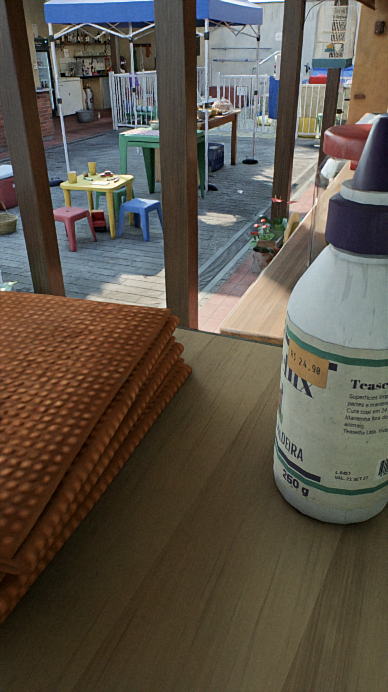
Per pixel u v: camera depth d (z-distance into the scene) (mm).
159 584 206
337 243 185
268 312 502
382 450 208
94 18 5901
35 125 2397
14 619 194
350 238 180
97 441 228
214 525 231
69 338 299
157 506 241
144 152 6028
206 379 333
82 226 5175
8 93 2288
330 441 207
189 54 2224
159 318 321
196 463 266
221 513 237
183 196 2484
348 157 420
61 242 4753
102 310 331
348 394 194
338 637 187
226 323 482
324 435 207
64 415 236
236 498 245
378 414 198
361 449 206
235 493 248
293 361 207
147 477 257
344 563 214
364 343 183
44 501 193
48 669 178
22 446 218
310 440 212
